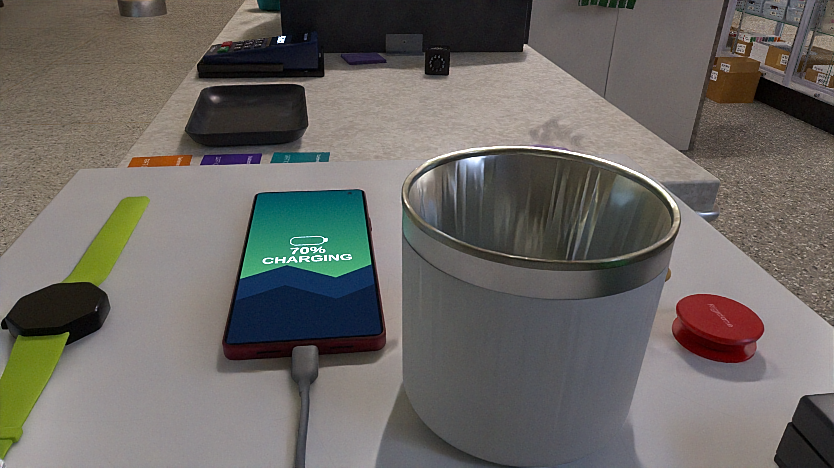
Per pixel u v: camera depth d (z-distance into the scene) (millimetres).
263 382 271
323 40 989
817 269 2241
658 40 3020
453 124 691
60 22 6217
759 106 4117
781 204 2736
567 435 219
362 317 300
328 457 235
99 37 5601
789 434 229
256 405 258
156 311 315
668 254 205
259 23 1225
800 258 2310
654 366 287
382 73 889
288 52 846
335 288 322
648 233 237
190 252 368
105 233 381
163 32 5876
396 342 298
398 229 401
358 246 361
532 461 224
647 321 213
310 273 334
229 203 429
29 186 2713
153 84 4237
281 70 848
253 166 489
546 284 187
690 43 3049
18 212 2490
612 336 202
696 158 3220
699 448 243
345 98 772
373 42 1001
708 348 296
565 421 215
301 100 713
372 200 439
